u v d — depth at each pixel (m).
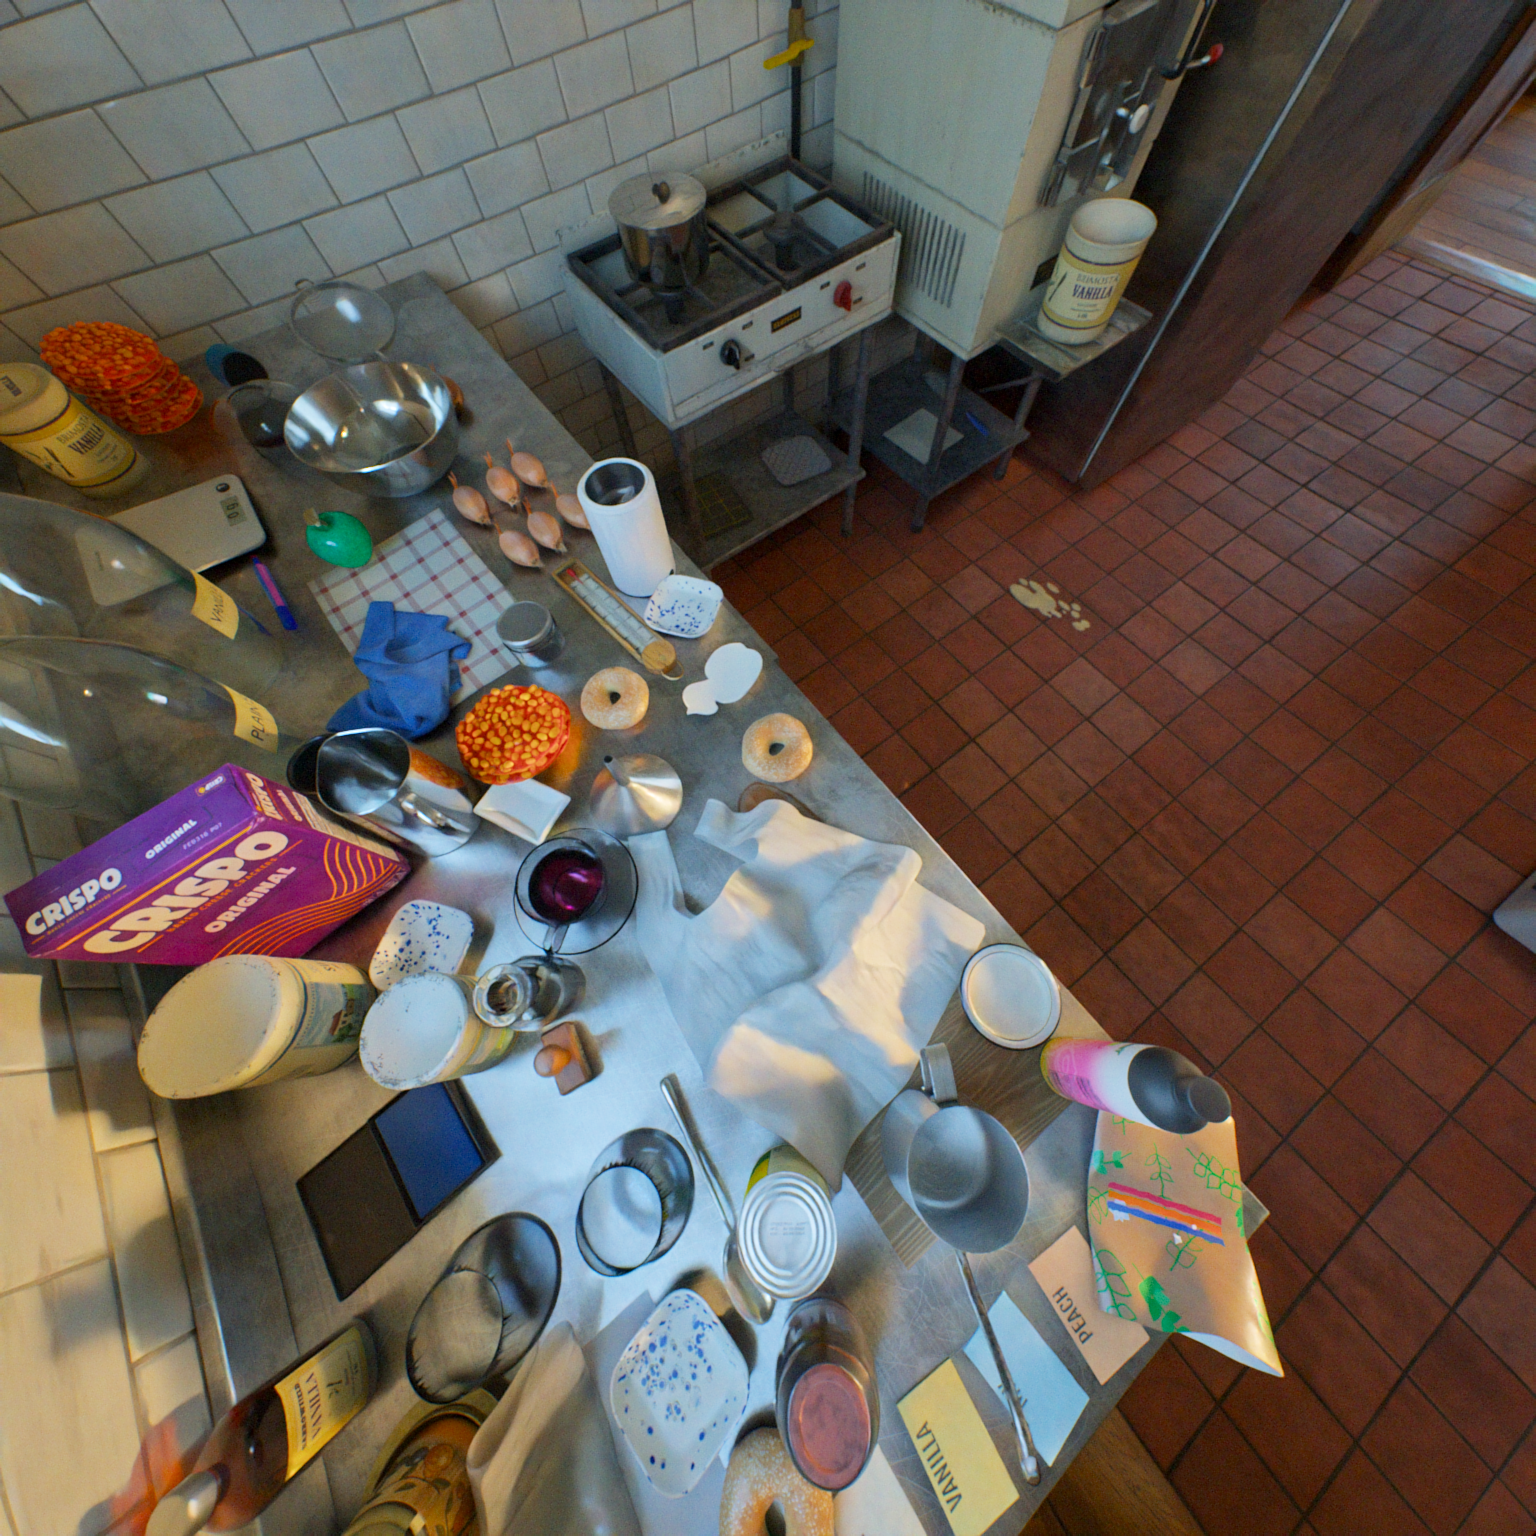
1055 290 1.328
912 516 2.037
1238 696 1.710
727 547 1.672
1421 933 1.439
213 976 0.505
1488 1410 1.123
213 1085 0.472
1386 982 1.398
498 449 0.945
